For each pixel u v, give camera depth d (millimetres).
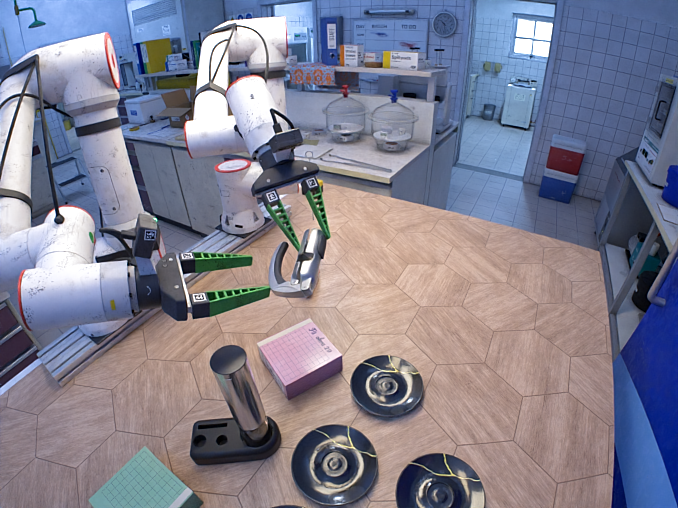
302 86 2356
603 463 519
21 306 324
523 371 711
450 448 580
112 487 456
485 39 6068
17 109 418
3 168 410
